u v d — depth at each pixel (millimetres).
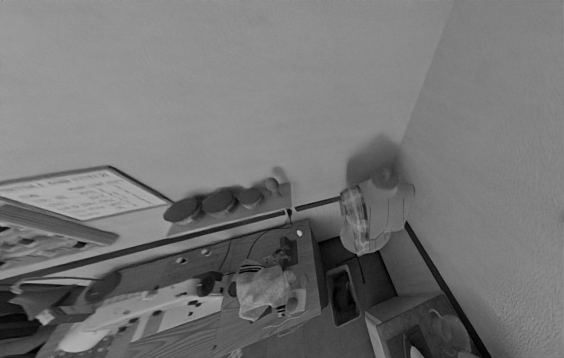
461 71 440
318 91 488
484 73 387
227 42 346
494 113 385
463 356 553
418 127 656
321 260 1527
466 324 624
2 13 242
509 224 405
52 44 277
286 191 724
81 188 476
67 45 283
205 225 593
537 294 378
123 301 583
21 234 483
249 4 315
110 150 431
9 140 351
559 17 264
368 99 563
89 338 612
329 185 902
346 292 1290
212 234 905
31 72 292
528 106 325
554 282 344
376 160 861
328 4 351
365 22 395
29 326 1129
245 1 311
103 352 636
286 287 808
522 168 356
